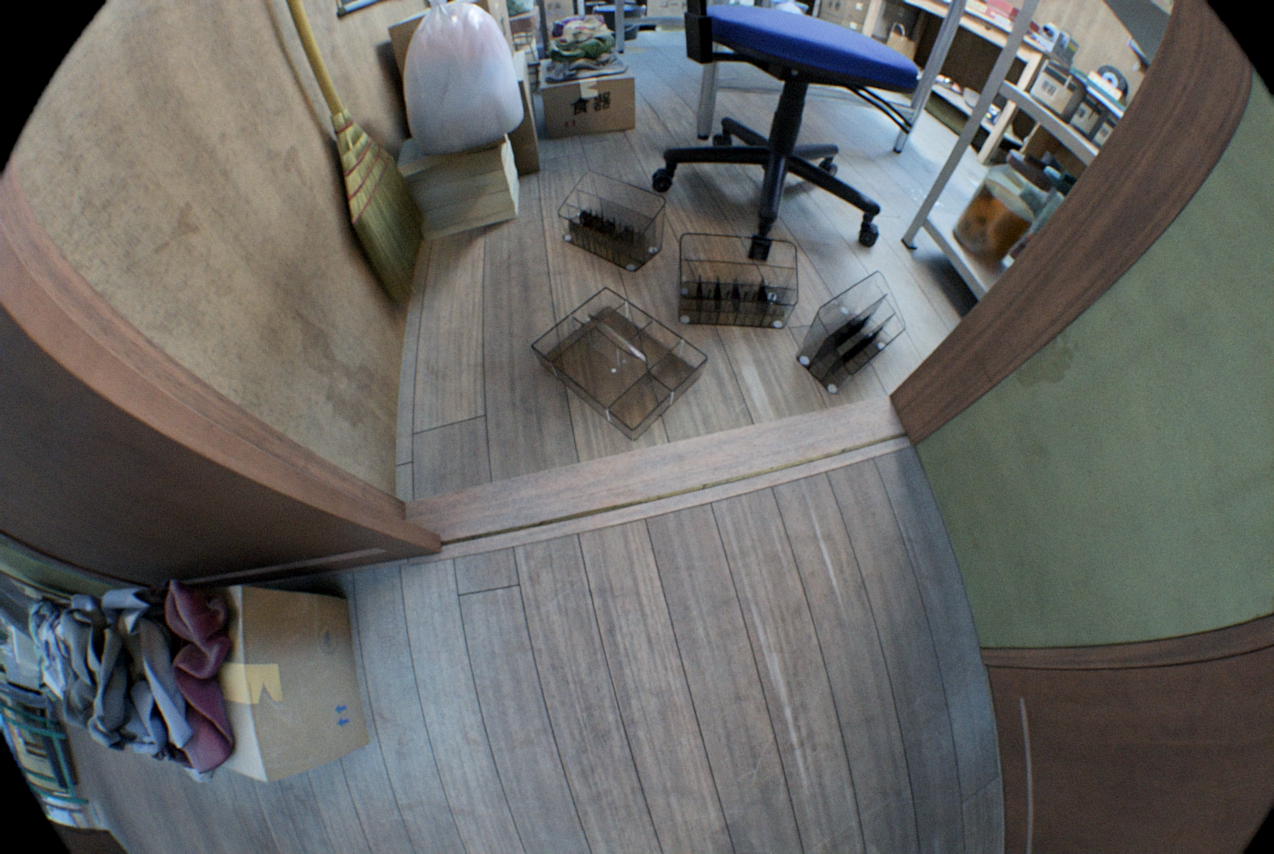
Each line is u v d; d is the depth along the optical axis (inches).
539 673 20.18
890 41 57.28
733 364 28.11
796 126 28.00
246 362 11.29
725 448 25.54
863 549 23.32
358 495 18.22
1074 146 12.72
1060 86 11.44
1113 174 6.50
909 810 16.36
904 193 40.37
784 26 16.58
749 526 23.80
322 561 18.88
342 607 19.98
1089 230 8.96
